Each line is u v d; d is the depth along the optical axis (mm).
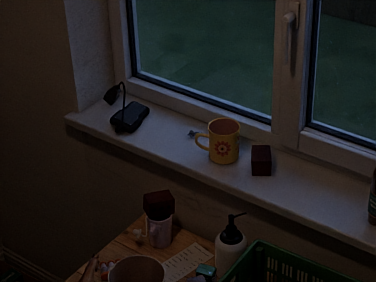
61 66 2276
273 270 1967
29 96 2456
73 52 2226
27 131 2564
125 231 2245
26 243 2959
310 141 2025
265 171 2038
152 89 2342
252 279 1994
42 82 2375
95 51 2305
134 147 2187
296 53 1912
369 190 1983
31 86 2422
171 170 2200
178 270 2105
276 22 1930
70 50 2213
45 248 2885
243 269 1920
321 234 1956
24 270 3042
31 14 2242
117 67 2389
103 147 2346
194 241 2200
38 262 2975
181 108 2301
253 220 2089
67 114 2335
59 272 2911
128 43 2342
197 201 2196
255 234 2112
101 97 2402
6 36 2372
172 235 2224
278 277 1970
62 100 2357
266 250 1945
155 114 2316
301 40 1883
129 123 2232
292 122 2031
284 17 1825
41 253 2924
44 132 2505
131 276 1900
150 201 2101
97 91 2375
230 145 2059
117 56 2363
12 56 2405
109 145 2323
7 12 2309
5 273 2886
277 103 2060
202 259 2136
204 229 2240
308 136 2022
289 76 1961
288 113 2024
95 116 2319
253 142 2178
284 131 2064
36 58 2333
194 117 2286
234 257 2004
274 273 1971
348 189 1989
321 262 2006
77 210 2615
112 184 2413
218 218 2176
